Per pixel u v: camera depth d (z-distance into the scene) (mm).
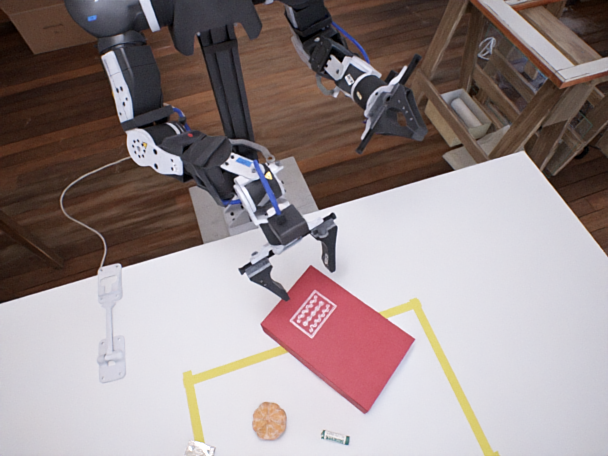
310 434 678
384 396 705
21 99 2223
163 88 2227
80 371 742
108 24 565
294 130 2030
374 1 2607
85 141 2038
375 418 687
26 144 2041
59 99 2210
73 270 1660
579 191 1789
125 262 1673
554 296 789
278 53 2354
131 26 583
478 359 732
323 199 1807
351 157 1928
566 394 696
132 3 565
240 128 866
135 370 741
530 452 652
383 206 912
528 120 1422
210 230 1193
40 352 762
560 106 1312
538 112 1377
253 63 2313
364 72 676
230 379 728
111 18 562
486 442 662
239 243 873
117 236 1739
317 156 1937
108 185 1886
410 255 846
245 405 705
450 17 1672
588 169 1851
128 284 831
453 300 792
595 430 665
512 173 949
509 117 1809
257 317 787
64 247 1719
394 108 620
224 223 1204
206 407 705
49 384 731
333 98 2142
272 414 660
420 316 777
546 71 1168
